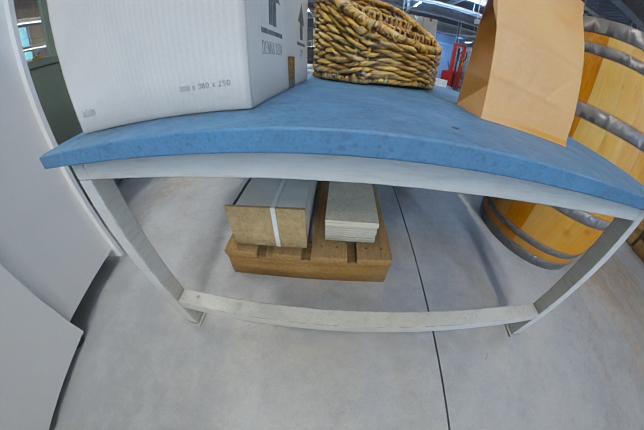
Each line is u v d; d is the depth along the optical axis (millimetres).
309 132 146
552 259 647
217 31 143
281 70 266
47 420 175
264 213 546
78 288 436
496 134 186
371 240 639
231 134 148
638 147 267
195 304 439
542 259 675
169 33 138
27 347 208
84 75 149
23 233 265
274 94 254
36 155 295
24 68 186
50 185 353
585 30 272
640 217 181
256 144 153
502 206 780
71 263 423
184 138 150
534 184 182
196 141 152
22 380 161
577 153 215
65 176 405
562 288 354
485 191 196
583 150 260
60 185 390
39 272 304
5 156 201
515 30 176
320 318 440
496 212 823
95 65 144
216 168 201
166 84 172
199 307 439
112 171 206
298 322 431
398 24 484
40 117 278
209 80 173
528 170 145
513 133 211
